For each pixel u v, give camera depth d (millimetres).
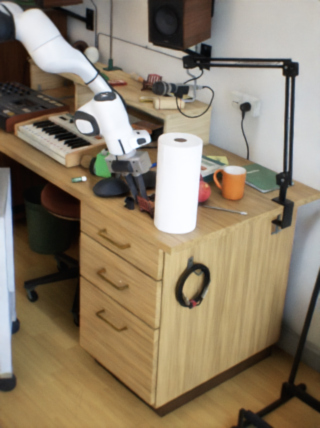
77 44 3363
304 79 2521
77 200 2863
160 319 2288
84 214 2442
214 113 2903
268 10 2569
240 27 2689
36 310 3040
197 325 2432
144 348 2357
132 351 2417
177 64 3001
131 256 2288
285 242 2626
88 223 2437
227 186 2410
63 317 3007
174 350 2392
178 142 2099
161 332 2311
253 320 2662
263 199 2449
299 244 2722
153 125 2922
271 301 2701
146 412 2516
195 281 2340
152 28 2652
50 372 2678
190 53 2765
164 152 2083
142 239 2220
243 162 2752
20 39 2112
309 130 2557
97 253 2438
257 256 2534
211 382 2635
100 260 2434
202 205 2361
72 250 3532
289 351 2877
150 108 2753
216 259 2376
